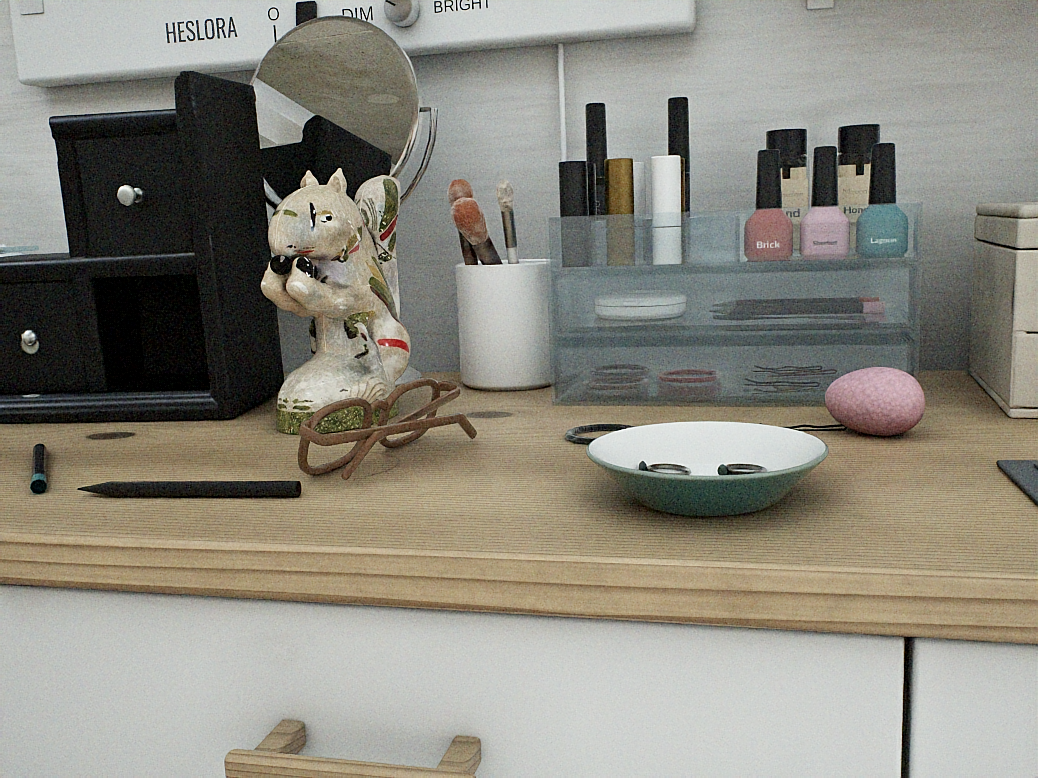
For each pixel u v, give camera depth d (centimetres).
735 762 40.3
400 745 44.0
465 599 40.6
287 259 62.3
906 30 77.1
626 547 40.1
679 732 40.7
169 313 76.9
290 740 43.5
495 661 42.1
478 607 40.6
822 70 79.0
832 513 43.3
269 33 86.0
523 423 64.6
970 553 37.8
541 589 39.7
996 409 62.8
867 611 36.8
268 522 45.5
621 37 81.2
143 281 76.9
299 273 62.2
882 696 38.4
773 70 79.9
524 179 86.3
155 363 77.5
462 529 43.3
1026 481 45.8
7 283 71.9
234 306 70.6
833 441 56.3
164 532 44.7
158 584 44.1
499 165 86.6
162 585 44.1
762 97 80.5
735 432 50.2
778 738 39.7
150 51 88.9
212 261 67.5
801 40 79.0
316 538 42.9
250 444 61.9
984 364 68.7
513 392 76.0
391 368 69.1
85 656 47.3
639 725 41.1
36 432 68.5
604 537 41.4
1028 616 35.4
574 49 83.3
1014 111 76.3
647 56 82.0
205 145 66.7
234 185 71.2
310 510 47.1
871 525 41.5
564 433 61.2
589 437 57.9
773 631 39.0
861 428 56.6
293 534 43.6
